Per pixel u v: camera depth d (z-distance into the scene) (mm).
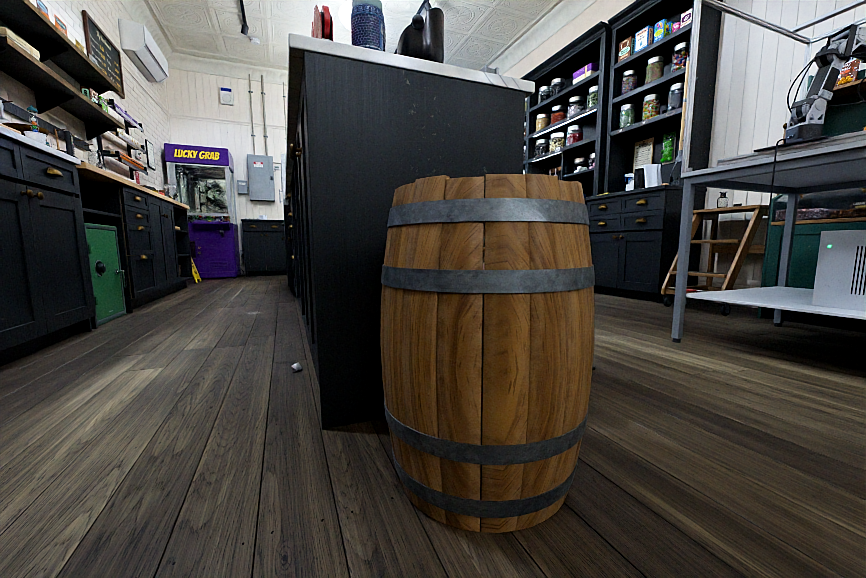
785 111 2502
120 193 2503
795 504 656
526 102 4677
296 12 4348
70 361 1498
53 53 2422
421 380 566
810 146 1275
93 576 517
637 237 3066
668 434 902
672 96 3203
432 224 544
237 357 1543
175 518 628
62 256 1781
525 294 520
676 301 1740
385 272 629
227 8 4265
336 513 640
